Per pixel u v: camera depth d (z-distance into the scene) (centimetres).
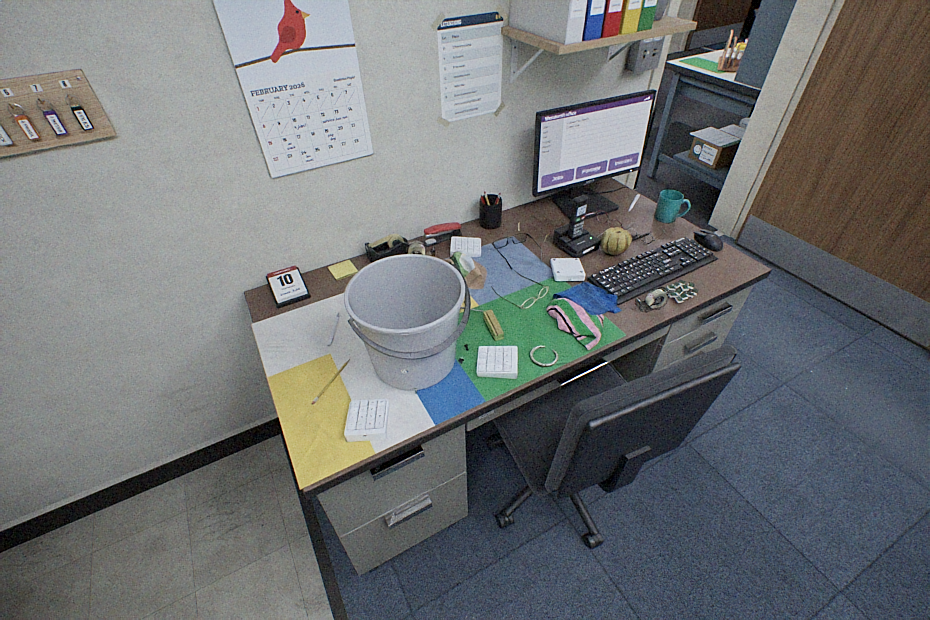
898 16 186.0
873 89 200.9
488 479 175.3
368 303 116.2
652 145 391.9
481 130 152.4
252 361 163.4
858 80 204.2
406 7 119.6
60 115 98.2
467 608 144.1
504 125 155.6
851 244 229.3
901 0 183.7
